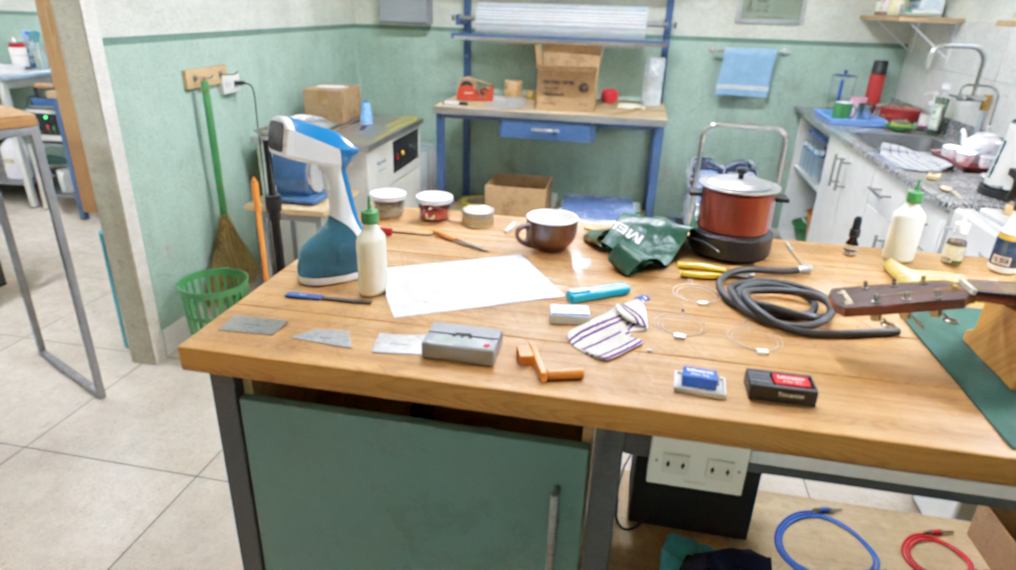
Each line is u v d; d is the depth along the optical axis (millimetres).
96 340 2685
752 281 1186
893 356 962
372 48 4000
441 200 1459
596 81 3305
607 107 3534
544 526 964
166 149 2449
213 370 935
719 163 3857
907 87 3385
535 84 3890
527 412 856
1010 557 1382
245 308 1049
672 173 3933
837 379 897
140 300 2405
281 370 910
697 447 836
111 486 1896
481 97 3598
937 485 804
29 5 4340
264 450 1016
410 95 4066
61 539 1708
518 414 860
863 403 844
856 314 915
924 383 894
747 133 3762
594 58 3464
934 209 1951
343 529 1049
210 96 2559
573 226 1294
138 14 2244
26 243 3686
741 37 3577
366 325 1006
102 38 2103
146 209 2379
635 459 1488
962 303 881
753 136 3761
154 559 1656
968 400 857
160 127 2406
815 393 821
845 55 3511
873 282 1226
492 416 1296
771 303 1062
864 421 807
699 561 1356
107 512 1801
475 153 4127
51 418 2188
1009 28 2508
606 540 951
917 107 3212
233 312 1035
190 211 2623
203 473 1958
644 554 1457
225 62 2746
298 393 1152
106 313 2913
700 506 1479
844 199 2750
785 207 3856
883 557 1468
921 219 1284
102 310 2939
